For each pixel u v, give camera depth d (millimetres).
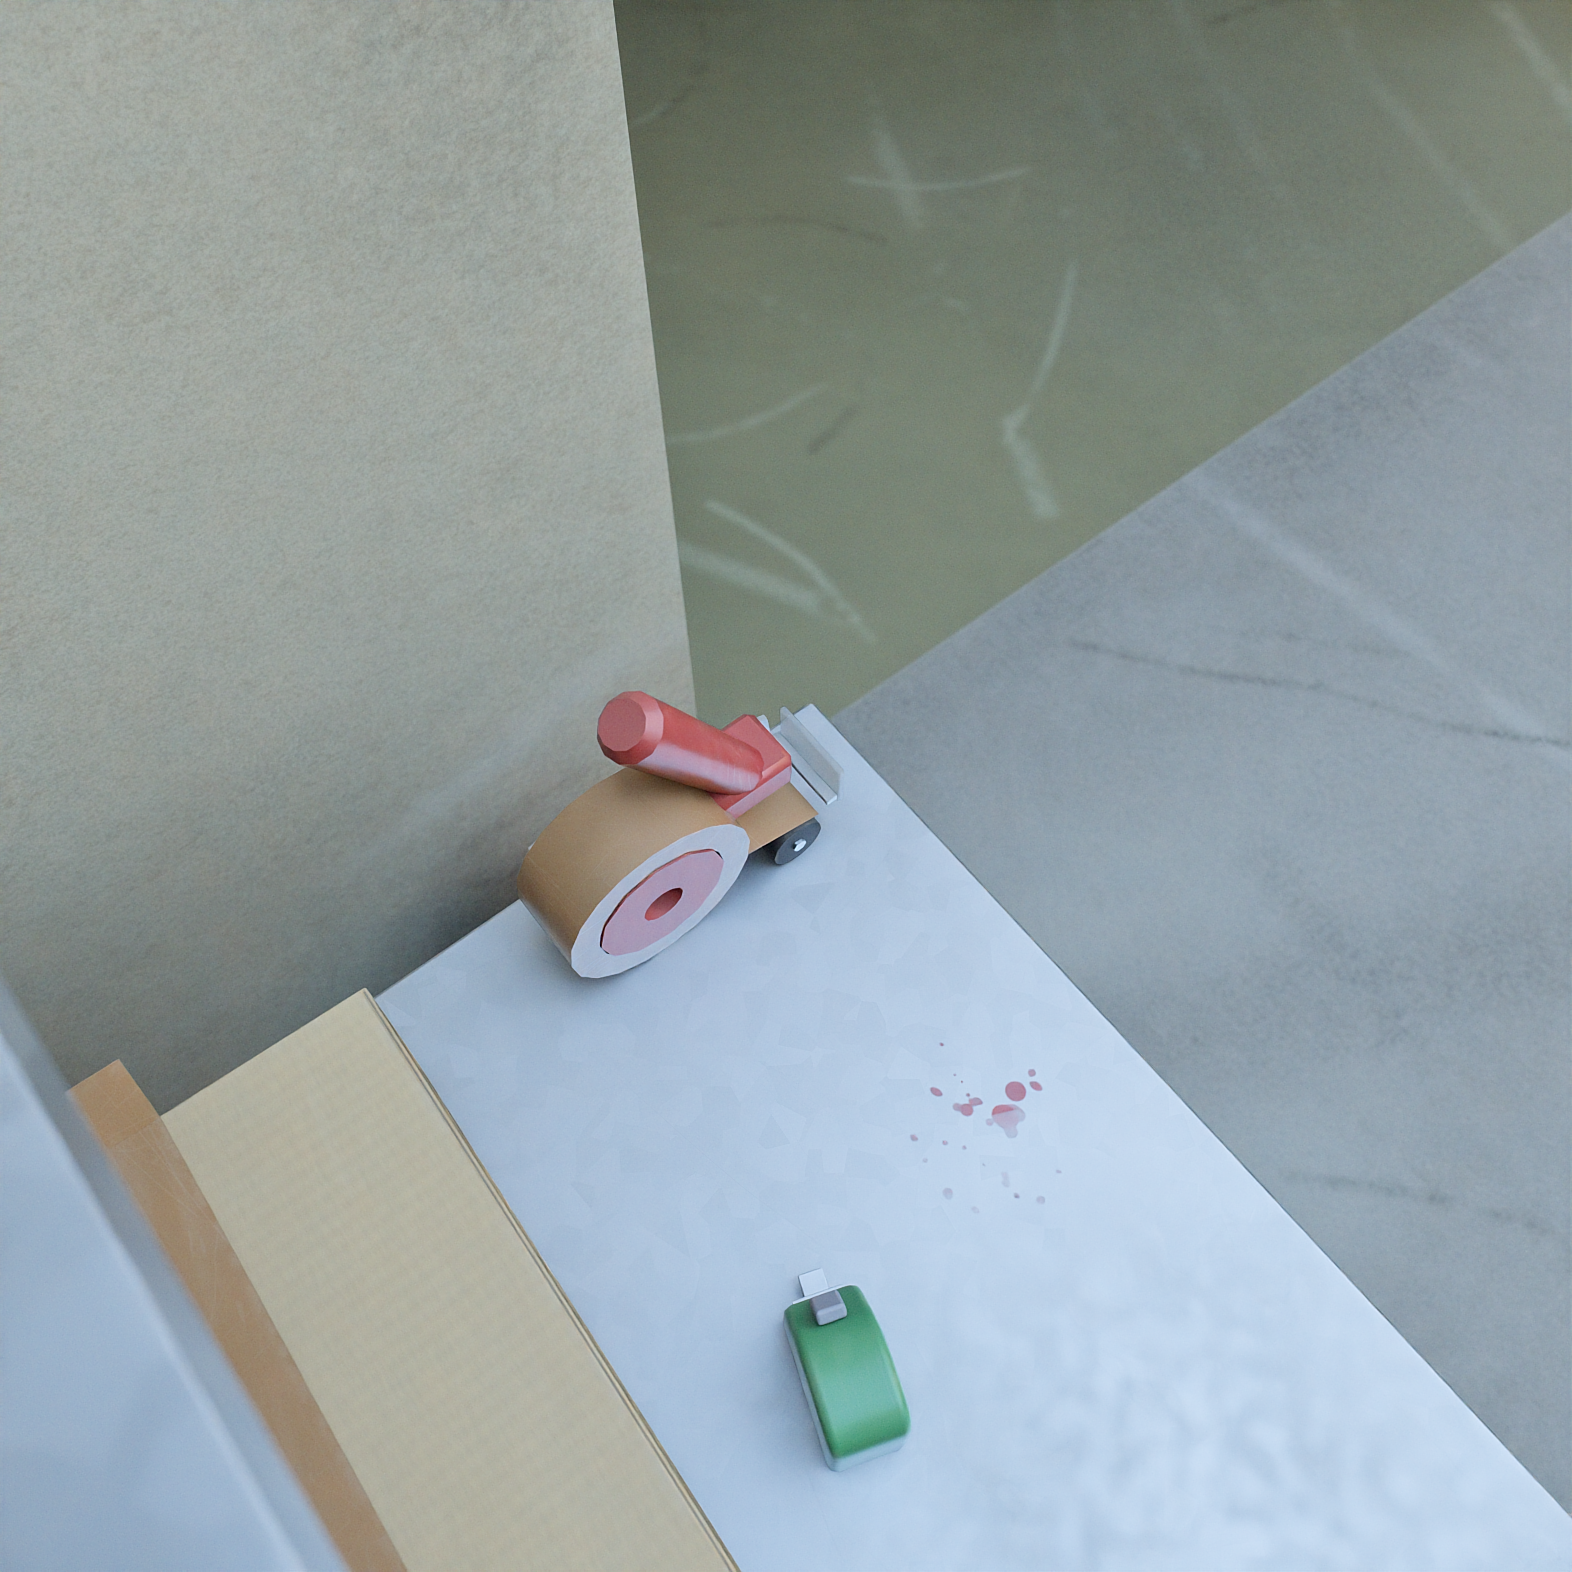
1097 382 2142
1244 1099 1658
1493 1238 1589
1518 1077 1670
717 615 1957
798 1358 679
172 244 776
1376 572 1988
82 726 975
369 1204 635
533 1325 612
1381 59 2460
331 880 1286
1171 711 1889
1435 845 1802
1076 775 1847
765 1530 694
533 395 1023
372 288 875
